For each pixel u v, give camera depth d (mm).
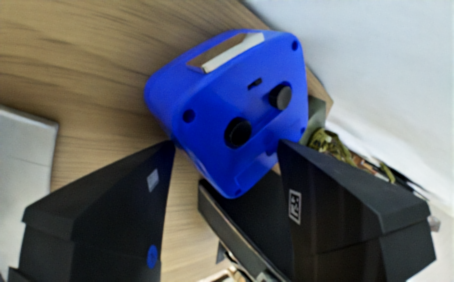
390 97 157
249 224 132
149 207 75
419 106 123
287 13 119
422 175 462
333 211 52
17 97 50
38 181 69
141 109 107
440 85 71
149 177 77
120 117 100
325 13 94
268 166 126
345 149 182
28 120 55
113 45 76
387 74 119
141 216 66
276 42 76
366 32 87
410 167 503
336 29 106
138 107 105
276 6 115
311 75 202
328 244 53
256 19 120
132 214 59
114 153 108
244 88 79
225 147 90
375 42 91
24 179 61
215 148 86
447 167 190
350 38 107
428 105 107
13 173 55
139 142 117
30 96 56
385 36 77
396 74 108
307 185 74
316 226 63
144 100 99
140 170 68
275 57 80
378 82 146
